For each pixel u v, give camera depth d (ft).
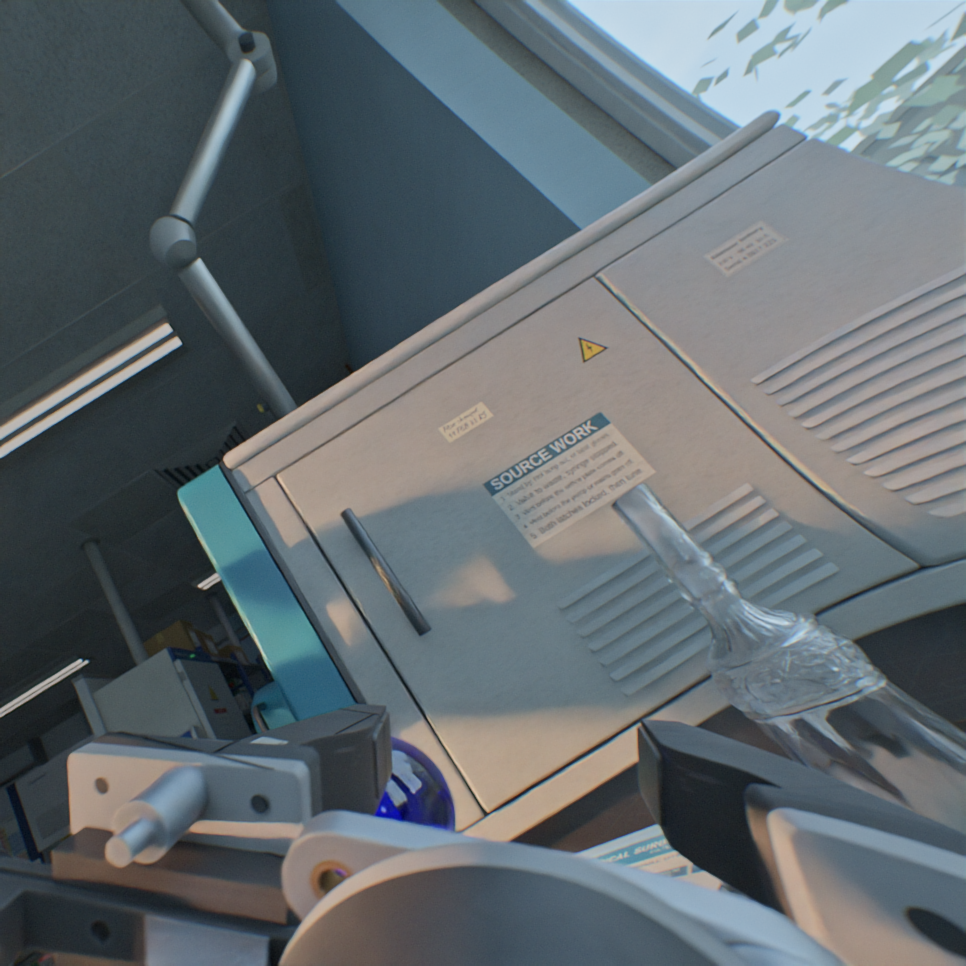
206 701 10.169
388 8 4.314
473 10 4.134
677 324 1.872
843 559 1.588
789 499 1.655
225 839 0.307
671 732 0.428
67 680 18.788
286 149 7.017
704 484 1.712
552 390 1.890
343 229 7.424
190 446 11.205
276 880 0.276
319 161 6.783
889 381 1.700
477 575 1.763
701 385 1.799
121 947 0.289
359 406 2.022
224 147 3.559
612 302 1.939
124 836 0.261
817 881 0.233
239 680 14.825
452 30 4.124
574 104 3.727
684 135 3.312
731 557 1.637
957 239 1.793
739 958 0.176
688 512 1.698
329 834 0.230
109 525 12.133
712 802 0.372
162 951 0.260
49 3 4.857
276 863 0.290
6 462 8.781
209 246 7.619
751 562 1.626
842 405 1.700
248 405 11.074
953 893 0.225
